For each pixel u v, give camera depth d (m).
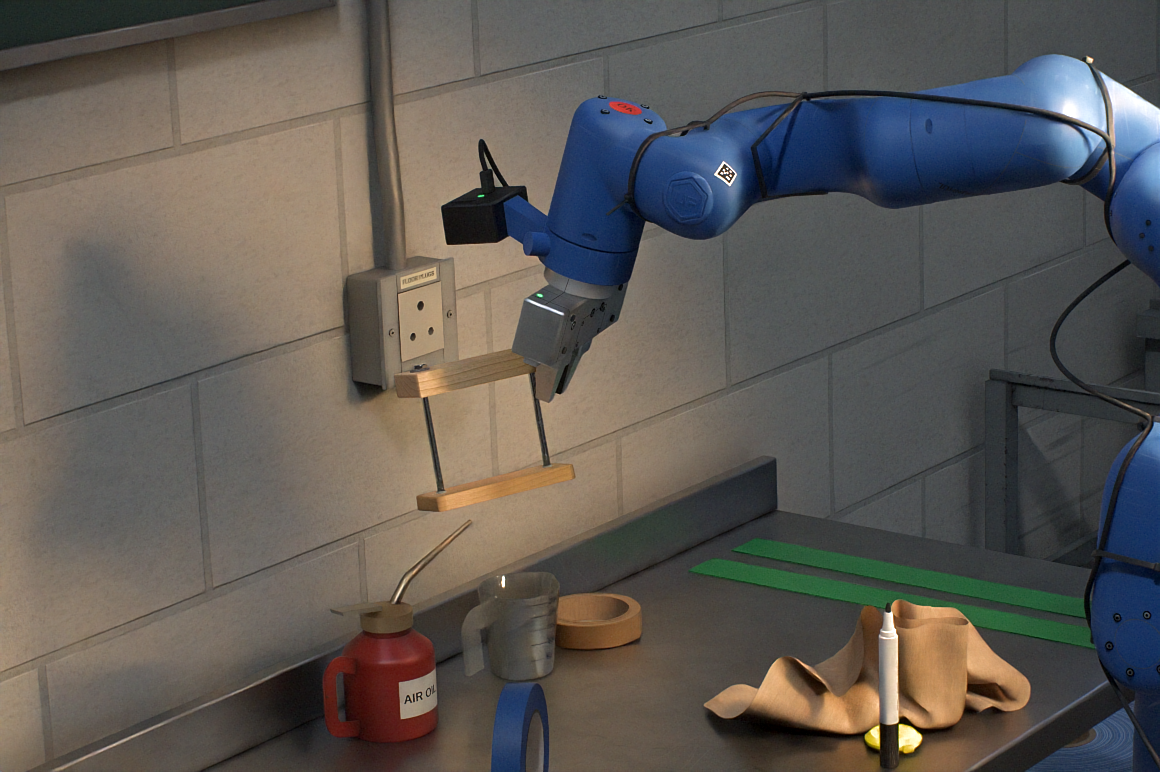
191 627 2.618
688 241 3.139
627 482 3.110
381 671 2.634
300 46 2.630
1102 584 2.164
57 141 2.418
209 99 2.549
